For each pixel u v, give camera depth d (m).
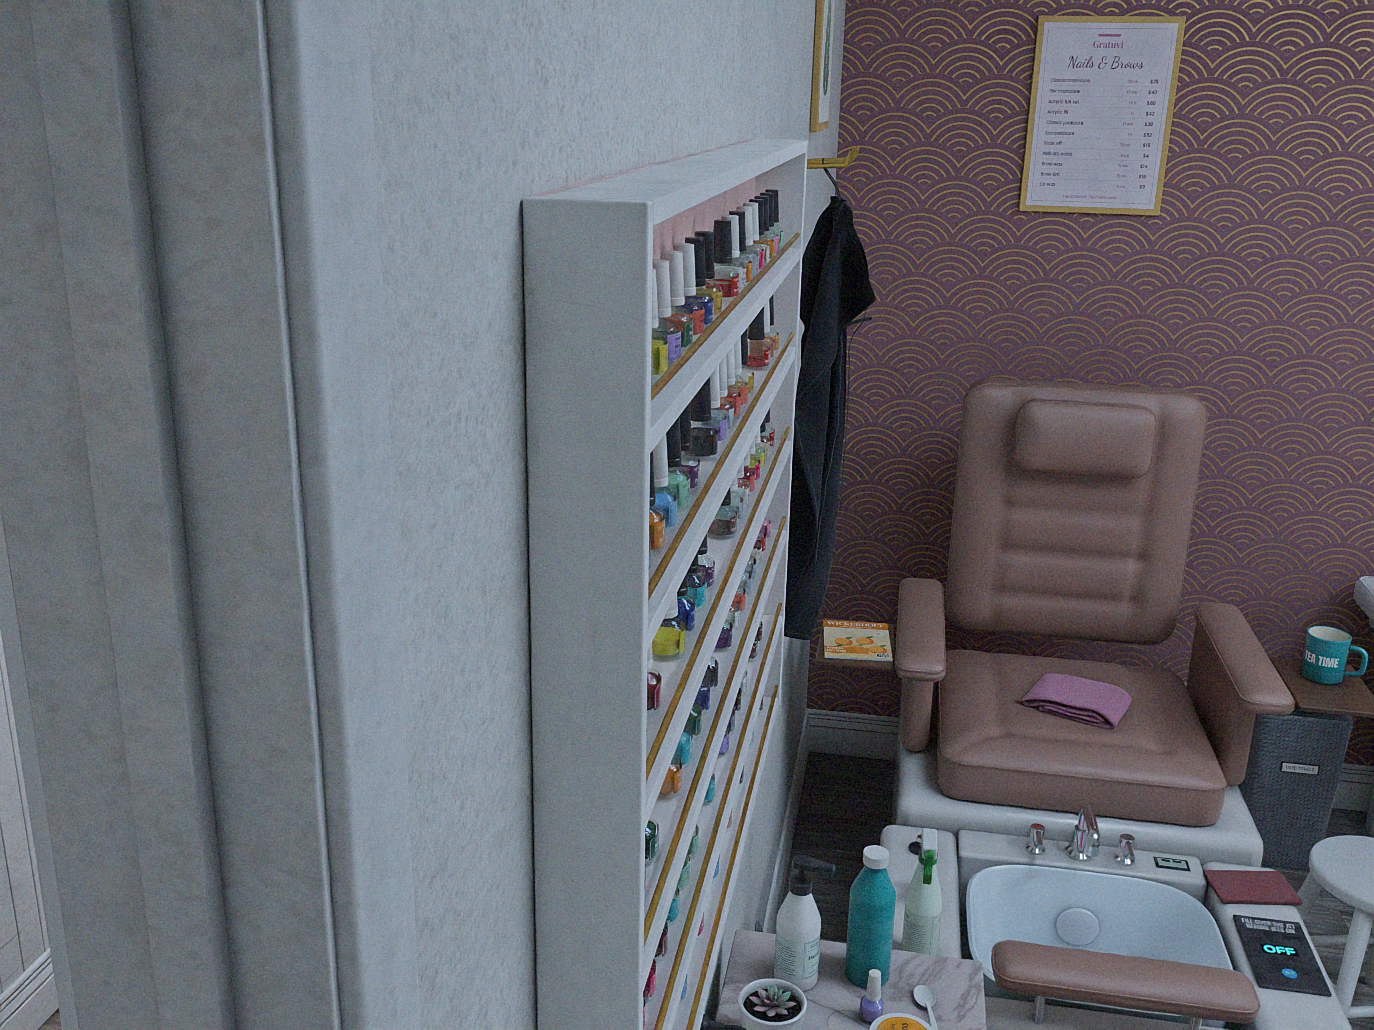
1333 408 3.190
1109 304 3.212
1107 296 3.207
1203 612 2.917
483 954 0.730
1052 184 3.137
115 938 0.538
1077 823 2.597
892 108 3.166
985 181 3.178
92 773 0.514
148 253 0.436
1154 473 2.951
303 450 0.460
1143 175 3.093
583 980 0.840
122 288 0.434
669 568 0.881
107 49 0.409
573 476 0.735
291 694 0.485
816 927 1.786
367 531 0.491
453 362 0.610
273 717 0.490
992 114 3.128
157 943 0.518
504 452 0.699
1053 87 3.071
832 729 3.690
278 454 0.455
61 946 0.552
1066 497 2.997
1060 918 2.506
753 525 1.359
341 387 0.463
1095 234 3.168
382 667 0.515
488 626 0.694
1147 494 2.972
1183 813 2.559
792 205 1.599
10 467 0.477
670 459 0.988
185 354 0.450
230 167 0.426
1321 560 3.307
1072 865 2.518
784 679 2.802
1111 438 2.873
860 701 3.663
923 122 3.162
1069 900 2.509
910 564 3.512
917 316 3.307
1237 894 2.421
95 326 0.440
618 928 0.823
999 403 2.967
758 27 1.589
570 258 0.696
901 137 3.182
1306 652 2.610
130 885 0.528
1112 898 2.492
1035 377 3.299
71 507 0.478
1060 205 3.148
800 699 3.406
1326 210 3.058
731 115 1.423
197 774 0.493
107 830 0.521
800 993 1.701
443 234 0.584
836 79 2.999
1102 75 3.044
